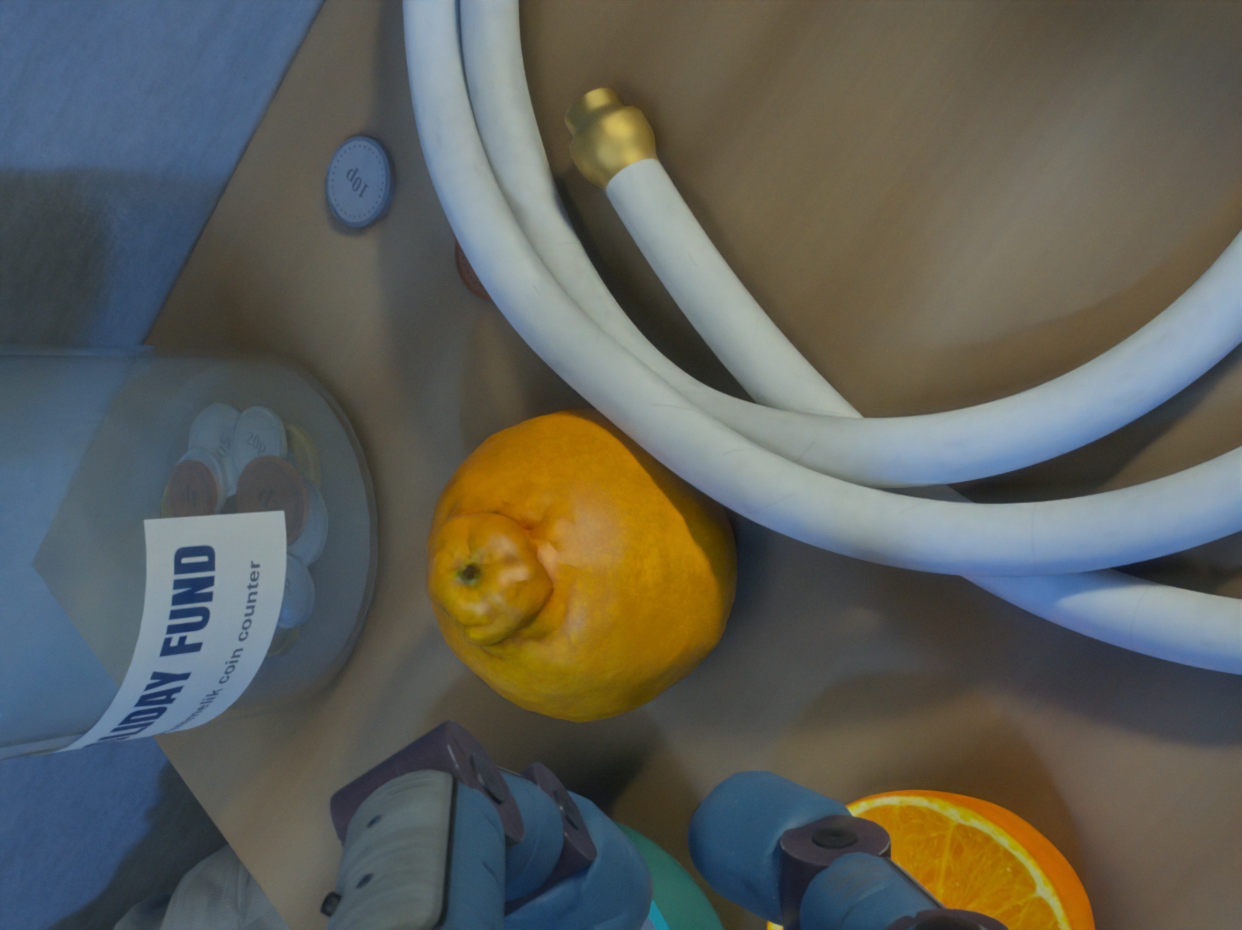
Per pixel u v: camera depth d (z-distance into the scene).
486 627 0.399
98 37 0.514
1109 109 0.395
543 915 0.270
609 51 0.471
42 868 0.796
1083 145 0.398
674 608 0.414
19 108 0.512
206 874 0.689
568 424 0.427
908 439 0.395
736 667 0.454
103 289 0.582
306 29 0.563
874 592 0.431
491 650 0.411
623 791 0.475
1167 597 0.378
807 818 0.283
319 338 0.534
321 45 0.530
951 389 0.418
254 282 0.549
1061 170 0.401
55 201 0.544
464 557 0.401
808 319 0.439
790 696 0.445
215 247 0.558
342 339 0.528
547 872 0.259
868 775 0.433
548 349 0.434
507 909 0.266
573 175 0.479
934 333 0.420
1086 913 0.379
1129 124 0.392
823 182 0.436
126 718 0.471
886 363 0.428
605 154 0.449
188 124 0.558
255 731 0.554
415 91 0.480
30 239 0.548
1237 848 0.383
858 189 0.431
